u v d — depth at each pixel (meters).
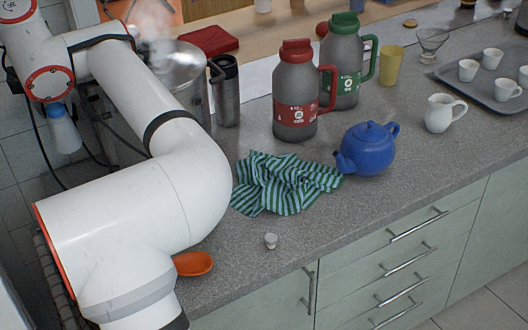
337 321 1.581
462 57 1.807
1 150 1.377
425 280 1.631
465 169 1.409
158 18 4.325
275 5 2.240
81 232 0.550
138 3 4.568
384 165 1.348
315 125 1.519
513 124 1.549
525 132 1.518
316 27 1.985
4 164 1.404
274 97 1.464
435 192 1.351
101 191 0.578
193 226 0.602
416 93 1.692
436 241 1.611
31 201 1.510
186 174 0.602
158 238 0.585
